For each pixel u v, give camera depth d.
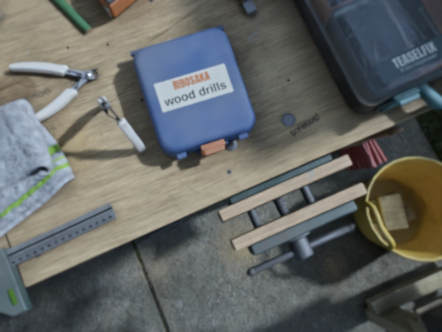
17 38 0.641
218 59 0.601
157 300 1.407
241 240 0.598
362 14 0.627
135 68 0.600
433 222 1.403
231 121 0.585
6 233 0.591
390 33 0.600
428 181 1.378
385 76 0.555
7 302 0.557
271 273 1.429
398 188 1.489
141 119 0.625
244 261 1.434
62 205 0.599
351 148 0.992
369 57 0.616
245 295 1.414
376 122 0.634
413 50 0.562
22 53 0.637
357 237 1.459
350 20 0.568
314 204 0.610
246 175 0.614
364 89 0.589
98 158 0.612
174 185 0.608
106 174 0.609
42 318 1.386
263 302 1.412
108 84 0.633
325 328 1.404
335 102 0.638
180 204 0.604
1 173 0.571
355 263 1.444
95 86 0.631
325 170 0.620
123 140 0.618
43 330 1.380
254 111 0.632
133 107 0.627
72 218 0.596
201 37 0.606
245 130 0.589
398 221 1.426
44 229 0.593
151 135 0.621
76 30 0.646
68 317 1.388
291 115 0.629
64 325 1.384
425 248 1.331
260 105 0.634
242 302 1.410
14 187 0.575
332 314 1.412
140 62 0.596
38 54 0.637
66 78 0.632
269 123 0.629
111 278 1.412
